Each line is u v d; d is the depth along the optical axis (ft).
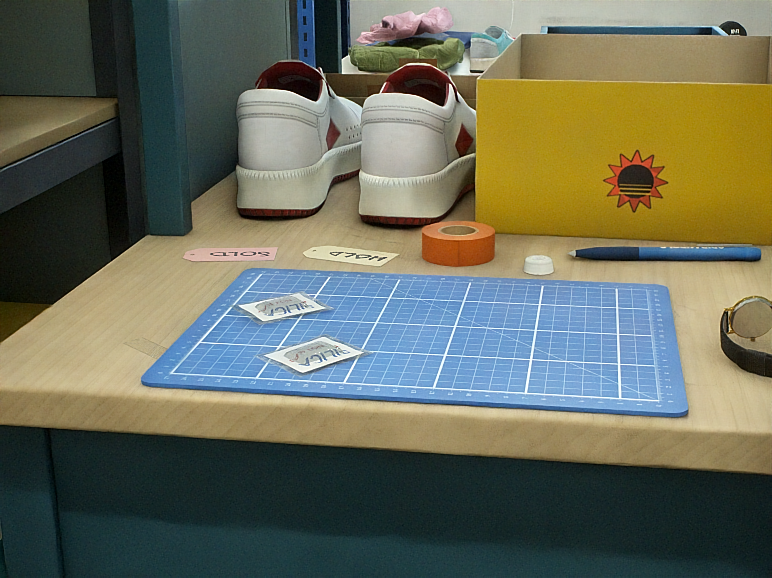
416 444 2.080
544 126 3.034
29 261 3.857
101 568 2.354
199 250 3.022
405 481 2.180
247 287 2.700
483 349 2.312
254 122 3.220
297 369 2.202
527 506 2.154
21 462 2.289
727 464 1.994
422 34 9.622
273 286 2.705
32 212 3.801
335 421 2.093
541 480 2.133
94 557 2.349
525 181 3.088
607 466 2.103
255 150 3.227
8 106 3.390
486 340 2.359
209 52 3.936
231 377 2.189
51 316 2.554
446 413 2.055
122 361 2.298
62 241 3.815
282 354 2.273
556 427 2.026
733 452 1.986
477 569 2.212
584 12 10.339
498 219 3.133
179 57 3.058
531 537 2.172
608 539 2.147
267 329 2.433
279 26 4.787
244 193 3.299
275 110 3.202
